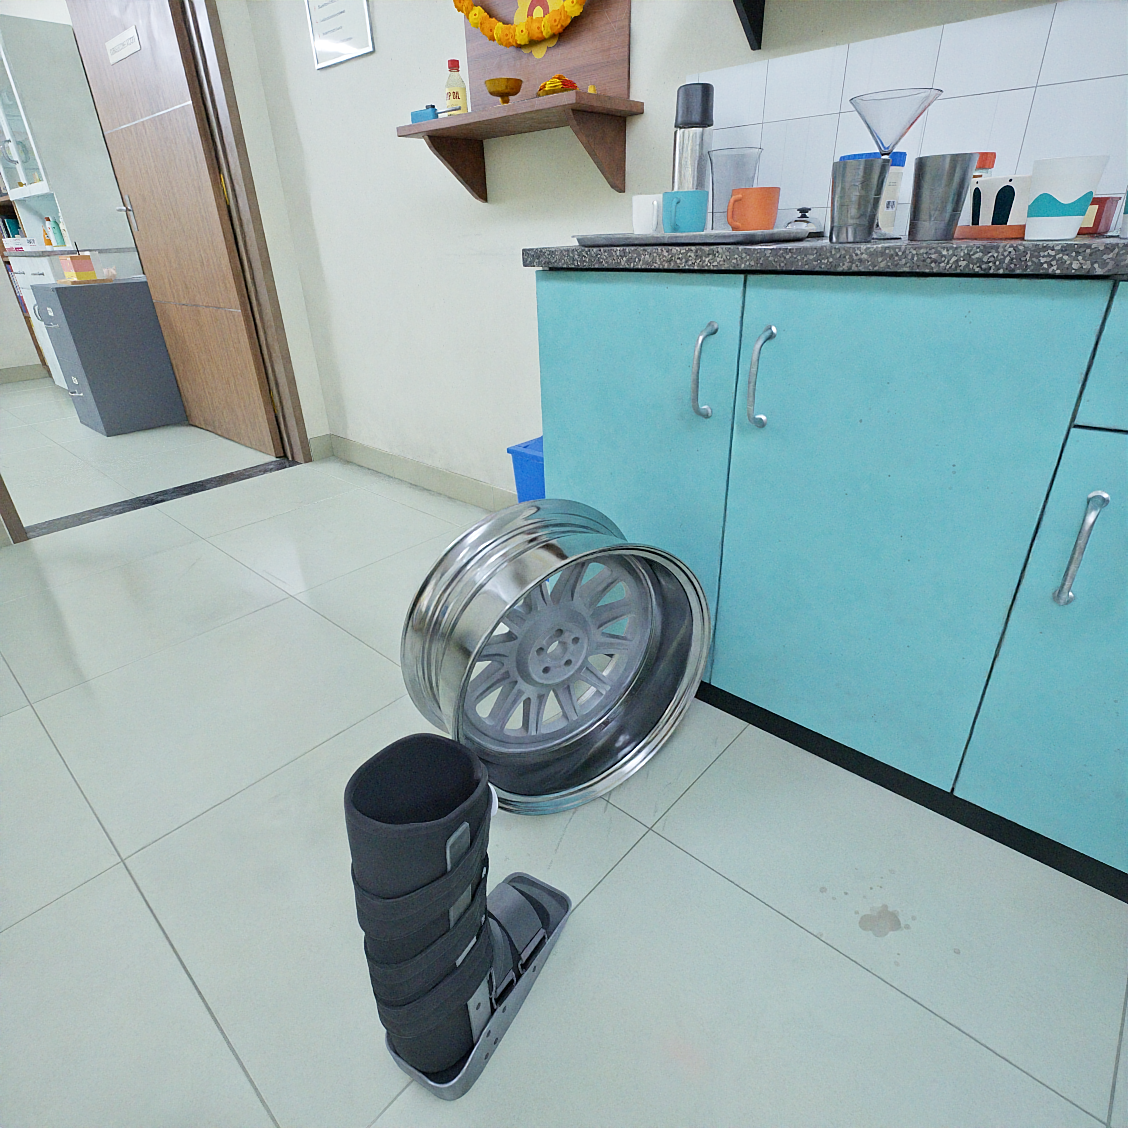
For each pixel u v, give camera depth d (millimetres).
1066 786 881
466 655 914
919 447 855
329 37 2013
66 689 1459
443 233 1989
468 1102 742
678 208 1059
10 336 4739
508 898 863
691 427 1078
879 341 843
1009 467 795
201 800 1155
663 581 1119
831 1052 775
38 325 3997
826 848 1027
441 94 1803
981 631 884
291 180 2428
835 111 1185
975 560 858
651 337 1069
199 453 3045
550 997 841
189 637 1633
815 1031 796
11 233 4401
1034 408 758
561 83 1432
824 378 906
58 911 971
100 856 1057
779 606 1086
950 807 1061
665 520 1185
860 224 862
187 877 1016
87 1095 760
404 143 1966
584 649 1137
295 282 2618
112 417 3341
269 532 2202
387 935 600
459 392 2205
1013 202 848
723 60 1292
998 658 882
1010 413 775
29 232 3935
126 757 1258
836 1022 804
